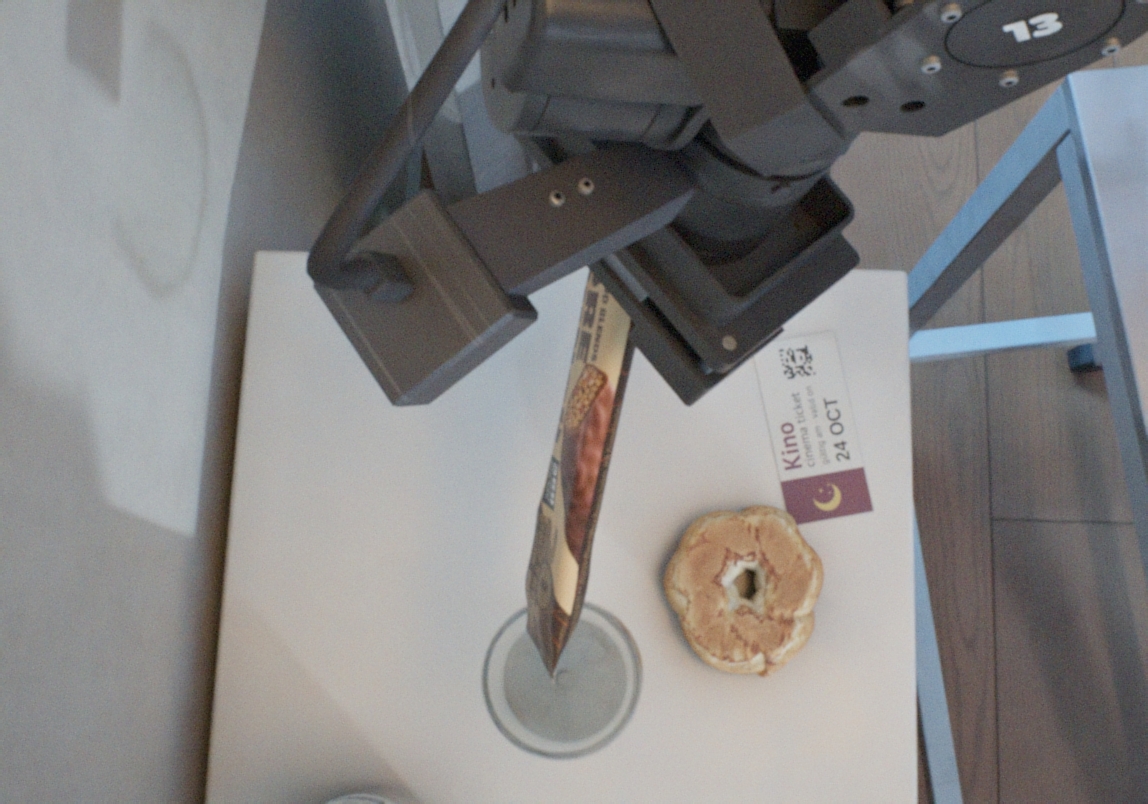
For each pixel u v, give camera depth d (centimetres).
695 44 28.1
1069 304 158.3
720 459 75.2
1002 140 163.3
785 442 75.4
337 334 77.0
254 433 75.7
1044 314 158.1
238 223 82.1
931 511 152.7
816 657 72.7
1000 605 150.1
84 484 57.9
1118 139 75.8
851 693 72.2
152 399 66.8
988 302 158.4
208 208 75.5
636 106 31.6
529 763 71.4
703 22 27.8
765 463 75.2
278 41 90.5
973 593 150.5
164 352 68.5
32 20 50.6
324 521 74.5
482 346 33.3
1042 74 27.9
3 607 49.9
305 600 73.5
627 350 46.3
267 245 89.7
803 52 29.0
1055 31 25.9
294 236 97.8
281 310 77.4
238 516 74.6
